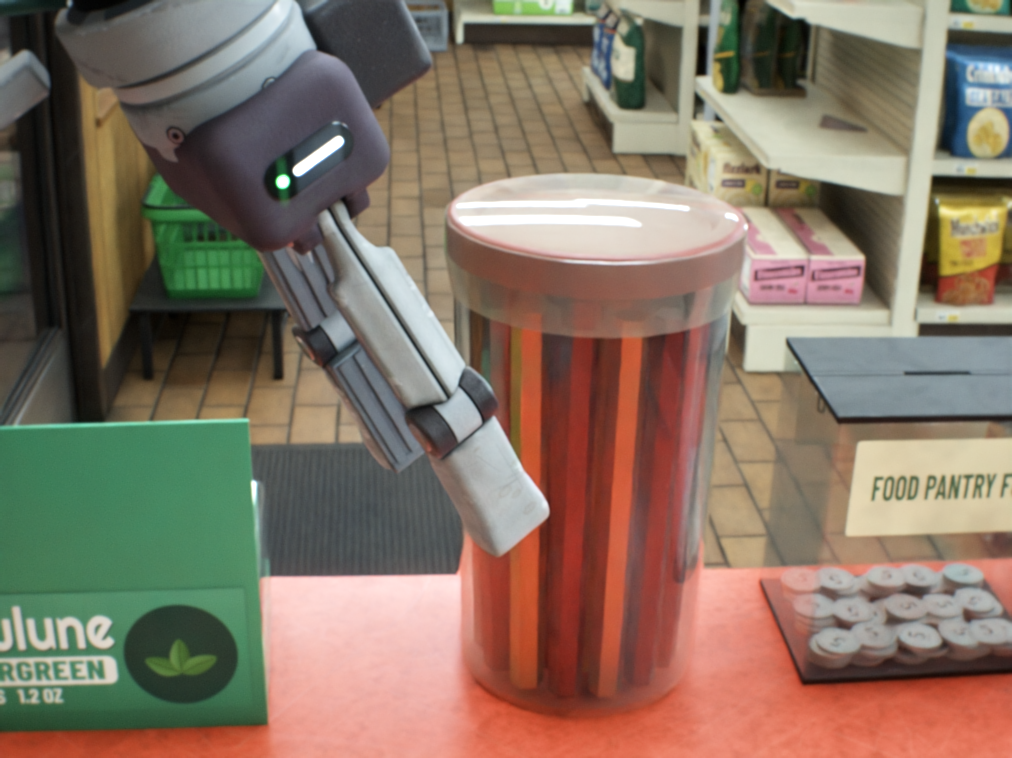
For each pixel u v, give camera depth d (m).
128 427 0.548
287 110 0.260
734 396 3.264
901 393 0.618
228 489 0.564
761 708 0.632
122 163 3.269
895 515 0.615
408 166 5.026
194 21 0.249
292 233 0.270
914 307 3.353
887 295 3.438
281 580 0.721
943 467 0.608
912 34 3.112
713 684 0.648
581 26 7.299
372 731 0.610
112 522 0.563
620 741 0.608
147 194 3.191
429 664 0.658
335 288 0.285
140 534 0.567
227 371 3.321
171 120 0.263
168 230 3.142
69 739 0.594
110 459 0.552
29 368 2.676
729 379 3.354
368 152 0.272
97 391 3.012
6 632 0.576
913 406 0.605
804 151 3.237
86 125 2.872
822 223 3.578
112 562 0.570
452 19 7.651
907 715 0.627
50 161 2.761
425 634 0.681
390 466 0.361
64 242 2.864
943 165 3.302
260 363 3.369
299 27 0.270
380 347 0.290
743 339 3.479
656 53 5.715
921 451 0.604
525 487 0.318
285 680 0.642
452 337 3.549
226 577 0.580
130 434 0.549
